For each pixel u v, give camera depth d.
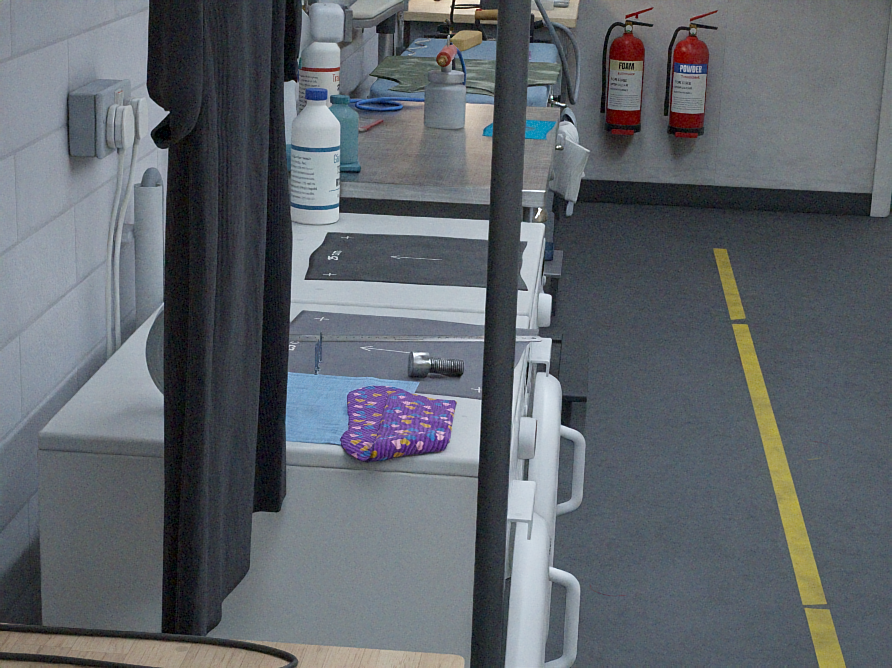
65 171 2.290
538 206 3.027
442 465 1.862
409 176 3.103
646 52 7.360
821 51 7.299
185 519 1.414
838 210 7.461
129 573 1.925
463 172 3.158
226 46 1.423
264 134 1.572
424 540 1.886
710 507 4.115
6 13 2.026
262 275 1.598
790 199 7.466
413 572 1.897
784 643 3.427
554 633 3.434
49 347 2.266
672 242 6.829
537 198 3.023
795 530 3.994
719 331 5.605
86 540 1.919
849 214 7.462
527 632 2.055
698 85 7.218
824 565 3.806
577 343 5.073
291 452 1.872
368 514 1.883
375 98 3.890
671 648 3.388
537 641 2.059
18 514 2.181
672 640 3.422
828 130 7.382
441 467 1.862
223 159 1.445
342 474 1.874
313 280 2.568
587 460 4.397
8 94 2.048
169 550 1.458
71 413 1.954
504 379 1.569
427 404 2.010
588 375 5.095
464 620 1.907
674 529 3.976
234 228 1.476
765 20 7.284
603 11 7.330
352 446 1.868
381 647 1.924
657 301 5.944
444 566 1.892
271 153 1.686
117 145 2.306
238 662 1.275
